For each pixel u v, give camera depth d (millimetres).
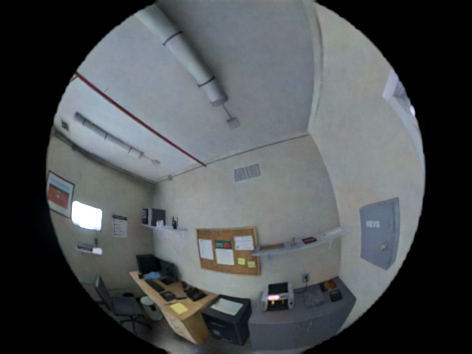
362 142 317
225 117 901
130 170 1433
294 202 952
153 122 762
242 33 246
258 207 1079
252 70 505
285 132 1144
